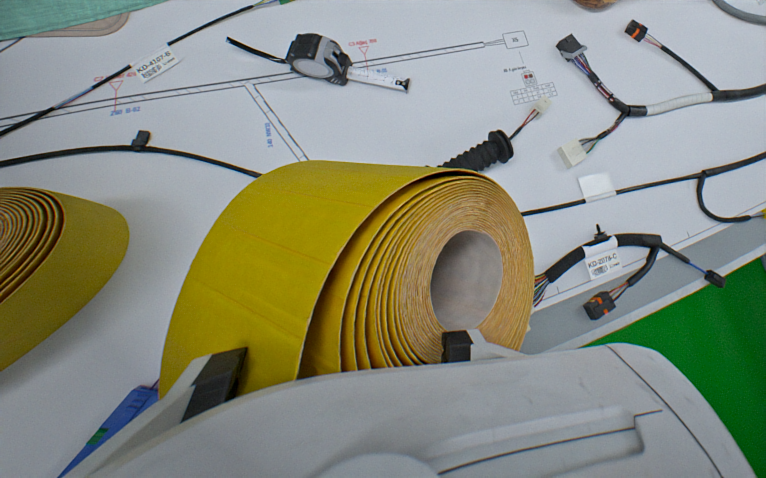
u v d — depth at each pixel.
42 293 0.382
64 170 0.479
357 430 0.118
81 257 0.398
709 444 0.118
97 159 0.488
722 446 0.119
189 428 0.127
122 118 0.512
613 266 0.600
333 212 0.195
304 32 0.636
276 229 0.204
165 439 0.127
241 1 0.628
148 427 0.148
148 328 0.442
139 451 0.127
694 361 1.437
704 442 0.118
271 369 0.161
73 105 0.506
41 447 0.417
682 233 0.660
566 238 0.609
